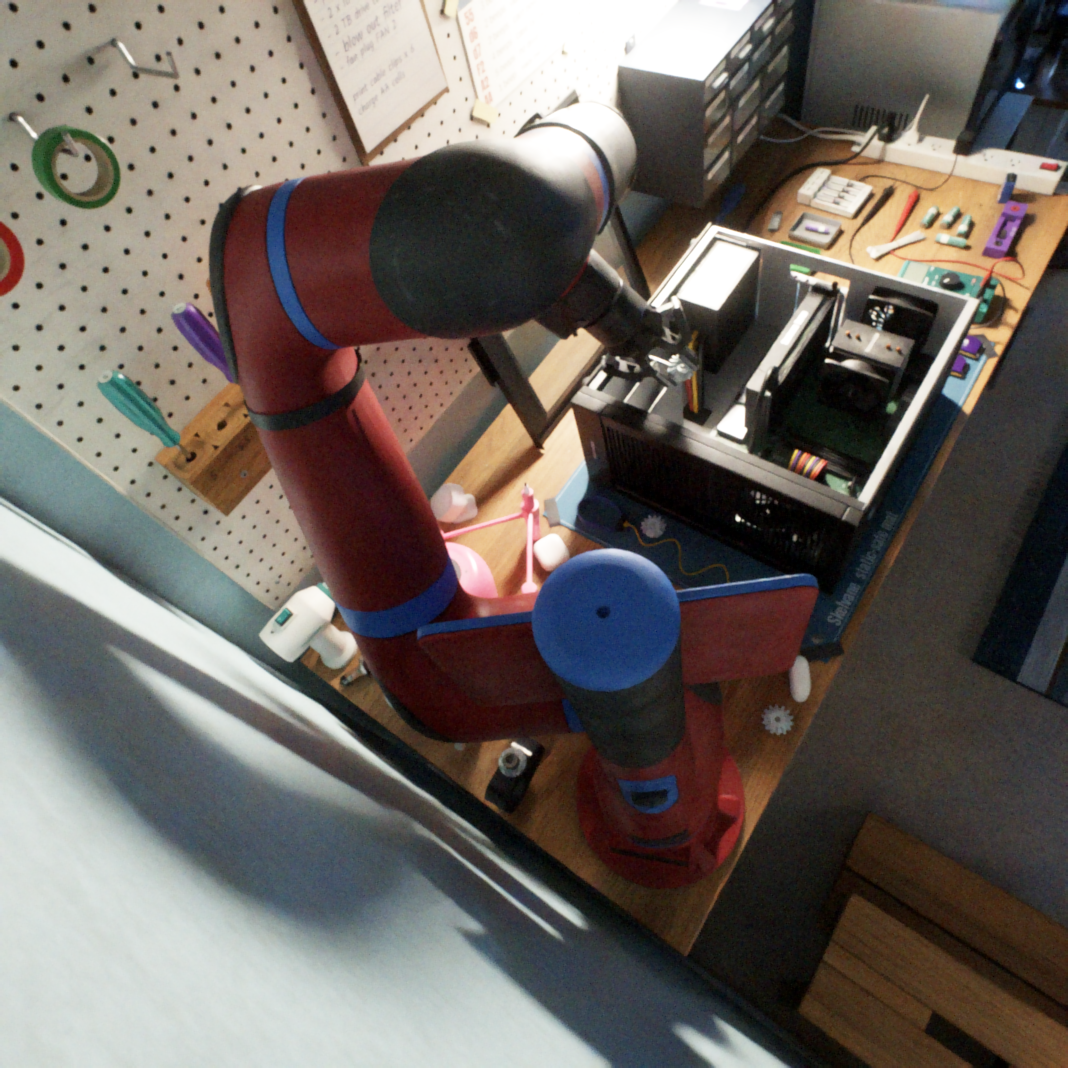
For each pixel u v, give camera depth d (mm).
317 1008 160
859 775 1608
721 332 1111
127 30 577
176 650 538
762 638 481
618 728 450
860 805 1578
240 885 196
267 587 984
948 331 1017
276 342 442
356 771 625
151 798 211
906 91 1471
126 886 152
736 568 1037
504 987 291
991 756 1575
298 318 428
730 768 896
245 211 421
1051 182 1255
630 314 871
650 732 471
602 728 460
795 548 947
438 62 830
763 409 1034
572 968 448
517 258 379
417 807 697
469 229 372
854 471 1038
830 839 1557
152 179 640
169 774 244
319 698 1219
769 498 943
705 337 1109
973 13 1303
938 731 1621
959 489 1901
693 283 1092
